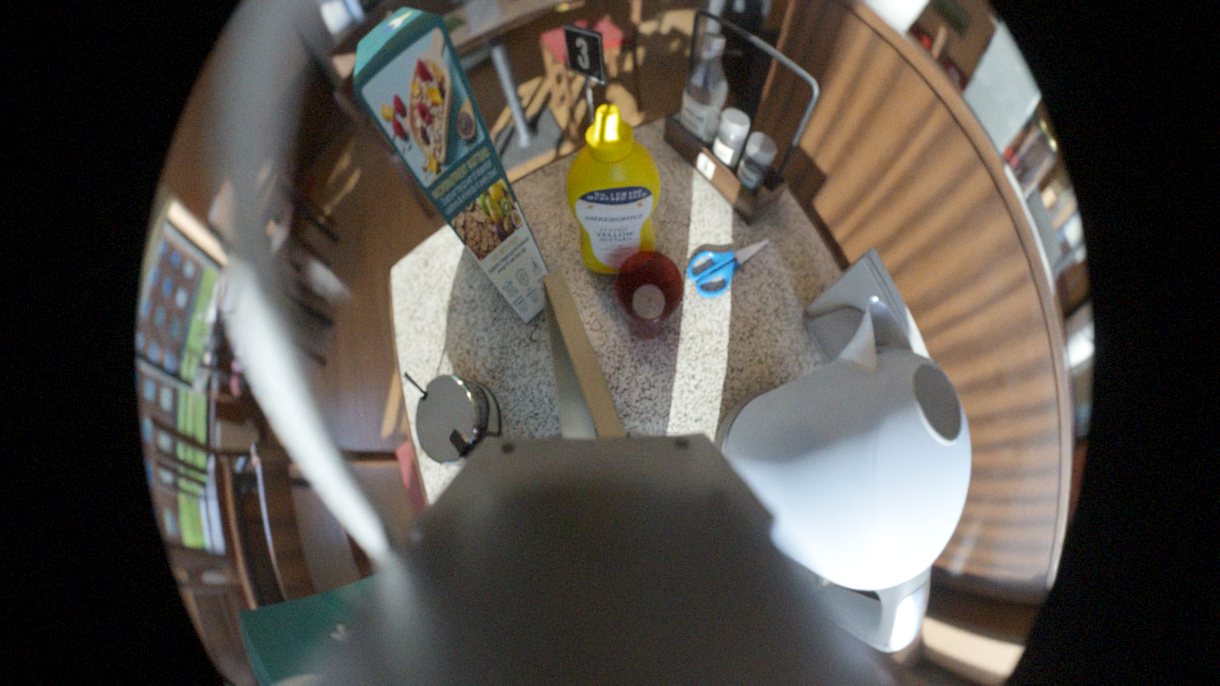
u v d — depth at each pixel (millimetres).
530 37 1880
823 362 324
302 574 224
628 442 122
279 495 244
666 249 373
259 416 1073
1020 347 114
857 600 141
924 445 78
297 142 1702
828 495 114
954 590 238
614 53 1035
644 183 239
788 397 190
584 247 325
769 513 67
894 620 83
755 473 199
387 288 1271
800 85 395
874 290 218
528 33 1916
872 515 89
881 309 125
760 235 373
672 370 334
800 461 140
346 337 1225
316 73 1800
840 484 108
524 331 356
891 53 177
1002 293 142
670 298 356
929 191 239
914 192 271
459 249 395
